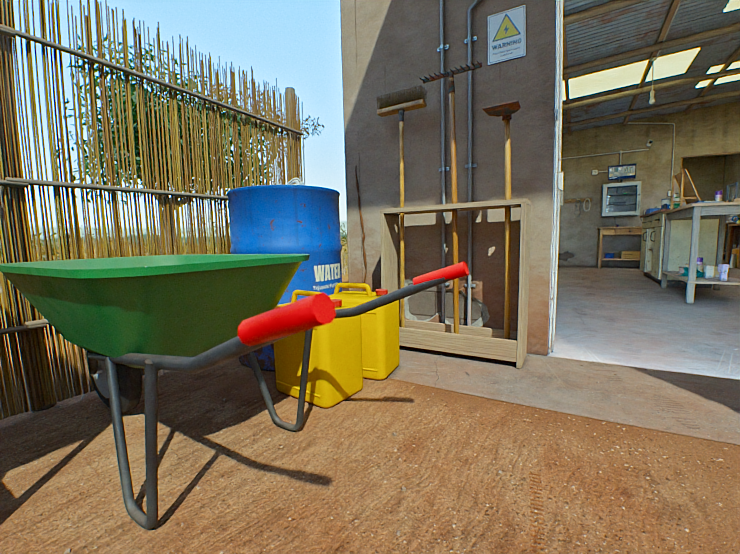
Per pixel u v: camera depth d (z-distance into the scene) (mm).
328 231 1692
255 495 827
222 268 734
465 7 1755
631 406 1199
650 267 4801
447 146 1896
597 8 2961
